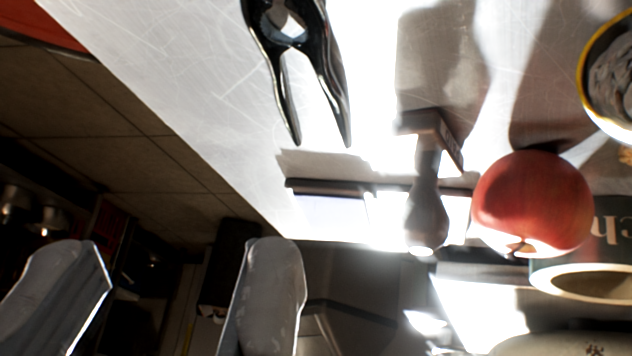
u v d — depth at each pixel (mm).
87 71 2063
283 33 295
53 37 983
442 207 338
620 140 348
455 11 267
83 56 1031
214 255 3195
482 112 340
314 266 2182
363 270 2212
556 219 334
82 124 2457
